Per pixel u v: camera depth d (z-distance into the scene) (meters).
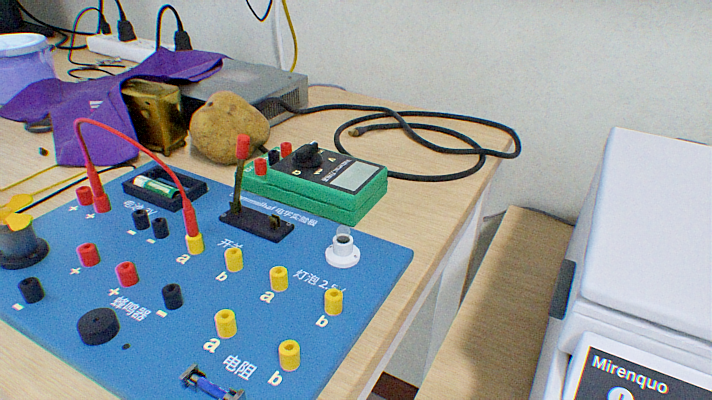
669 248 0.316
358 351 0.313
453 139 0.602
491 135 0.617
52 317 0.307
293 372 0.279
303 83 0.638
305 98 0.654
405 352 1.011
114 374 0.273
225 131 0.488
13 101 0.631
